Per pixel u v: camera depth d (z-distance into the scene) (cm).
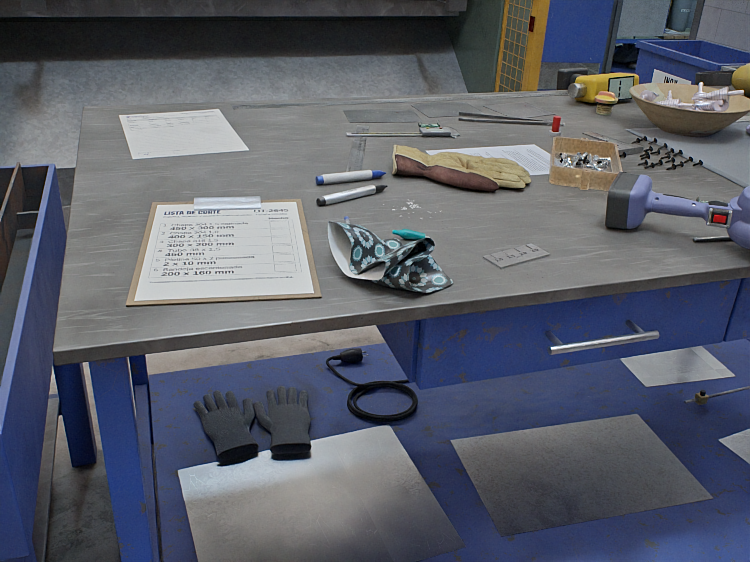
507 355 100.2
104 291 88.2
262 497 154.7
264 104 168.0
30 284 112.0
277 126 153.2
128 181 121.2
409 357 98.9
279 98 337.9
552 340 98.9
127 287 89.3
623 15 580.4
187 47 339.2
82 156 131.3
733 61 448.5
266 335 83.6
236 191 119.3
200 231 103.9
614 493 160.0
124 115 155.4
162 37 338.6
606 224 111.0
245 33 350.4
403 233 104.3
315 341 246.6
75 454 187.2
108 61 326.4
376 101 174.7
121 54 329.5
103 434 86.5
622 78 180.4
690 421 184.0
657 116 156.3
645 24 589.9
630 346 106.6
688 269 100.4
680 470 167.5
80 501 178.4
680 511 156.3
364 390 188.4
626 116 172.7
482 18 341.8
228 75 337.3
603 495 159.4
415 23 377.7
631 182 109.8
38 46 321.8
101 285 89.5
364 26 369.1
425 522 150.4
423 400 187.1
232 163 131.4
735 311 110.1
